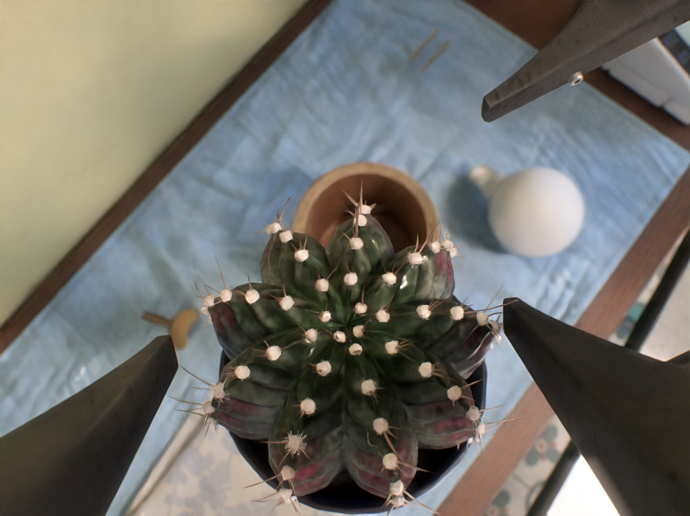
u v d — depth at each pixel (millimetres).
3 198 409
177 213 517
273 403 118
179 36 452
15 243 453
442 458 150
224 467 455
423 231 426
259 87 544
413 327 115
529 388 470
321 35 555
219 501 449
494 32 549
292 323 118
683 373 82
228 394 116
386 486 116
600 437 80
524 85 124
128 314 497
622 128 520
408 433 115
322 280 117
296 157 526
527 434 462
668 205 503
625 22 118
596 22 120
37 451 81
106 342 492
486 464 458
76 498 80
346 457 120
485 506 450
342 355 115
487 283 491
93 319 497
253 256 505
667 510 63
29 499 70
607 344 95
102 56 397
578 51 121
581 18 121
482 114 132
